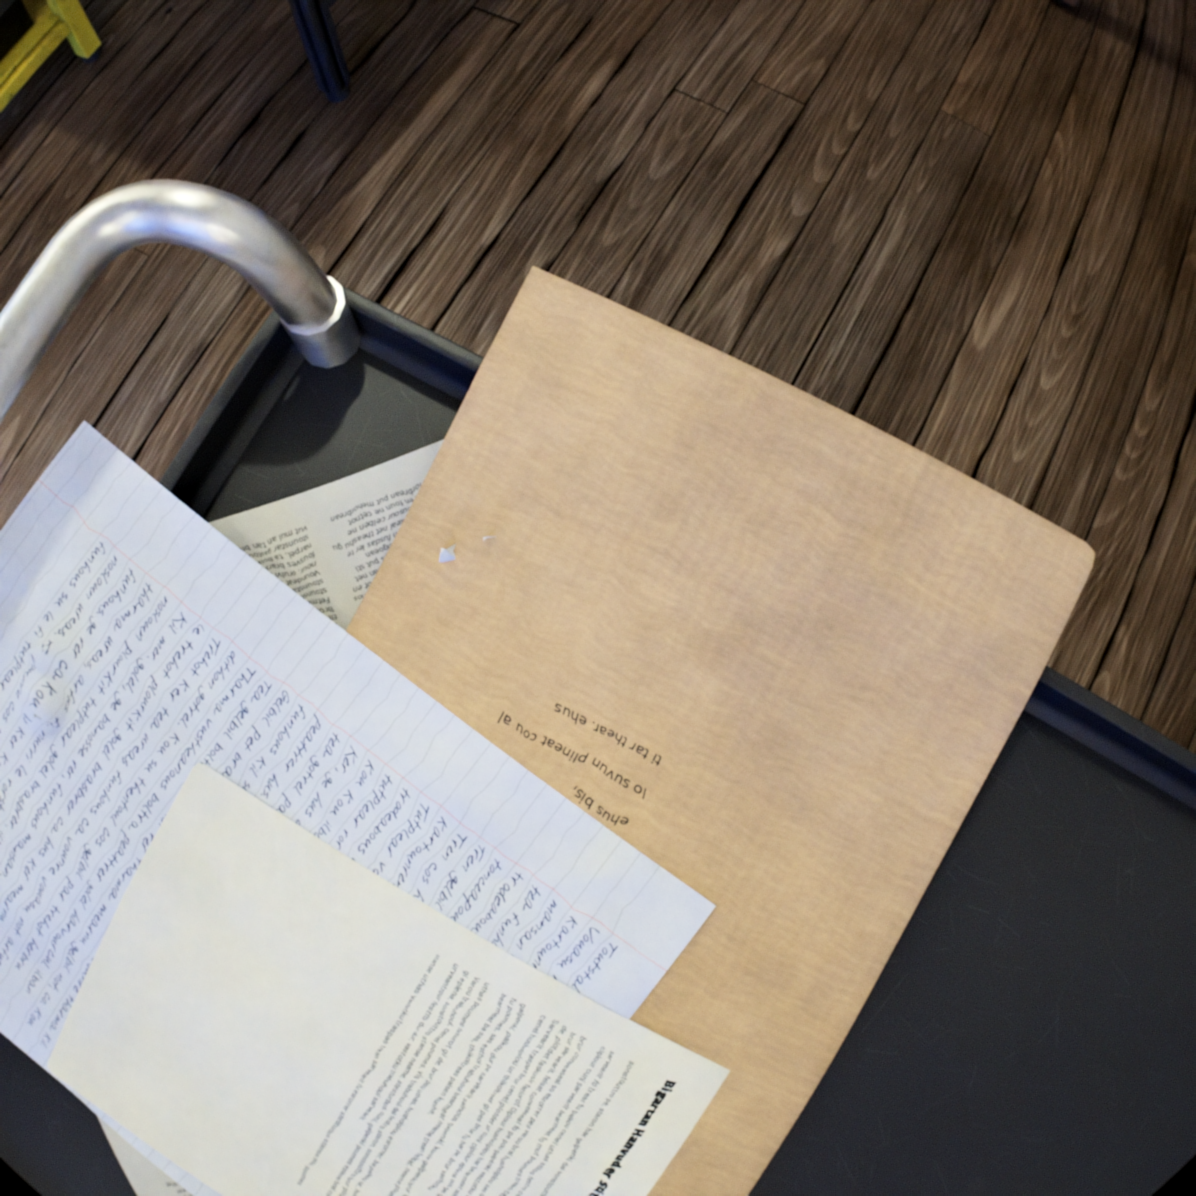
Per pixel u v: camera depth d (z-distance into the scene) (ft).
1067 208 4.453
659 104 4.556
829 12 4.690
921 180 4.473
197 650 1.188
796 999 1.126
